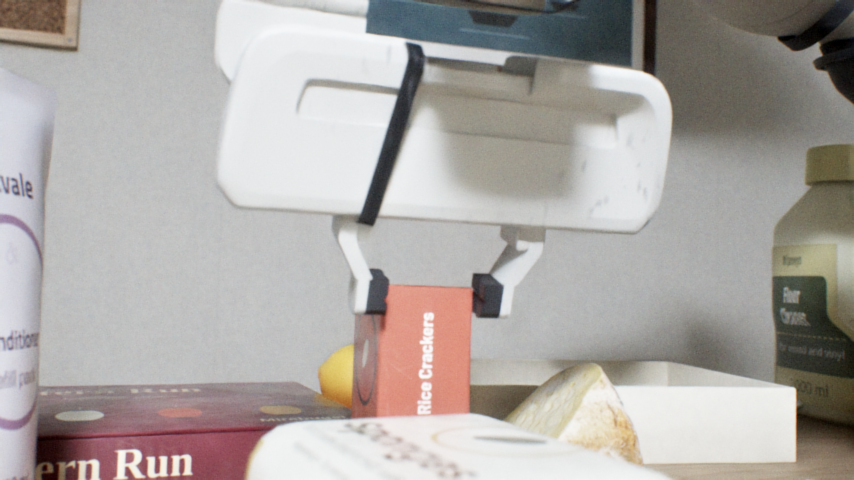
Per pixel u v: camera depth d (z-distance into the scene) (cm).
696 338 146.6
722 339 148.0
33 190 35.3
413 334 36.4
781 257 81.2
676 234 146.8
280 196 31.4
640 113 34.4
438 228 135.1
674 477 49.8
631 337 143.2
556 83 32.5
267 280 127.3
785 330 80.2
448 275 135.1
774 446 55.1
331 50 30.5
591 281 141.9
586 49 142.2
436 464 22.3
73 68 121.6
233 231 126.4
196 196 125.2
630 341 143.2
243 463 44.3
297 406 52.1
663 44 148.4
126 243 122.2
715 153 149.9
